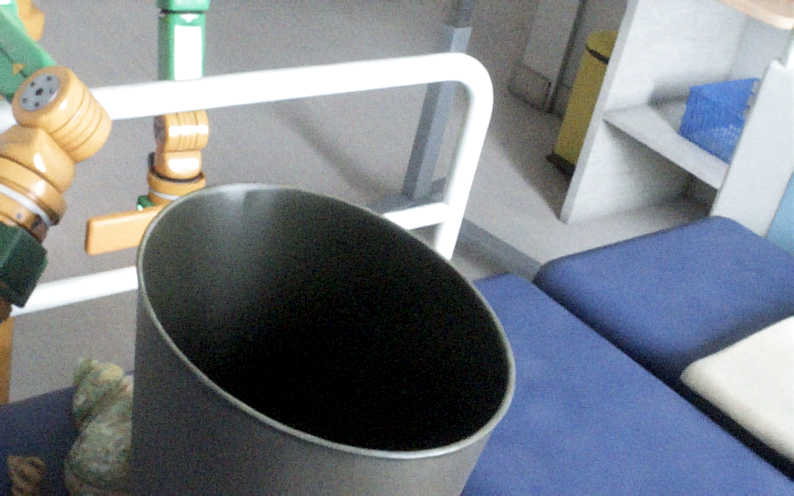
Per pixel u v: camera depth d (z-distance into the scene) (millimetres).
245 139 3072
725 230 1604
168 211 735
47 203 792
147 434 673
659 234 1552
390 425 812
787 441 1170
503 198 3109
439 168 3177
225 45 3580
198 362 813
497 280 1356
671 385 1304
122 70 3269
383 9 4174
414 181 2766
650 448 1145
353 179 3013
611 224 3119
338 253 805
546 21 3609
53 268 2390
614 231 3088
